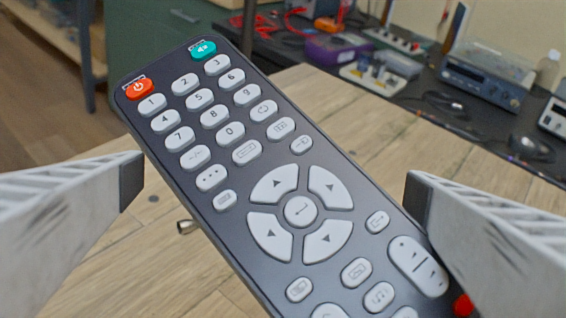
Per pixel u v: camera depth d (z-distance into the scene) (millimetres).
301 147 128
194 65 147
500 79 936
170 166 127
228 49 150
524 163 758
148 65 147
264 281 109
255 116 134
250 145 128
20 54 2521
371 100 727
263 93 140
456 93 1003
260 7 1333
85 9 1785
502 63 988
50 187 88
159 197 455
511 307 71
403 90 962
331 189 121
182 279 374
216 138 130
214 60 146
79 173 98
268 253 113
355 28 1283
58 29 2408
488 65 996
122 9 1651
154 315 340
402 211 119
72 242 86
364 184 123
